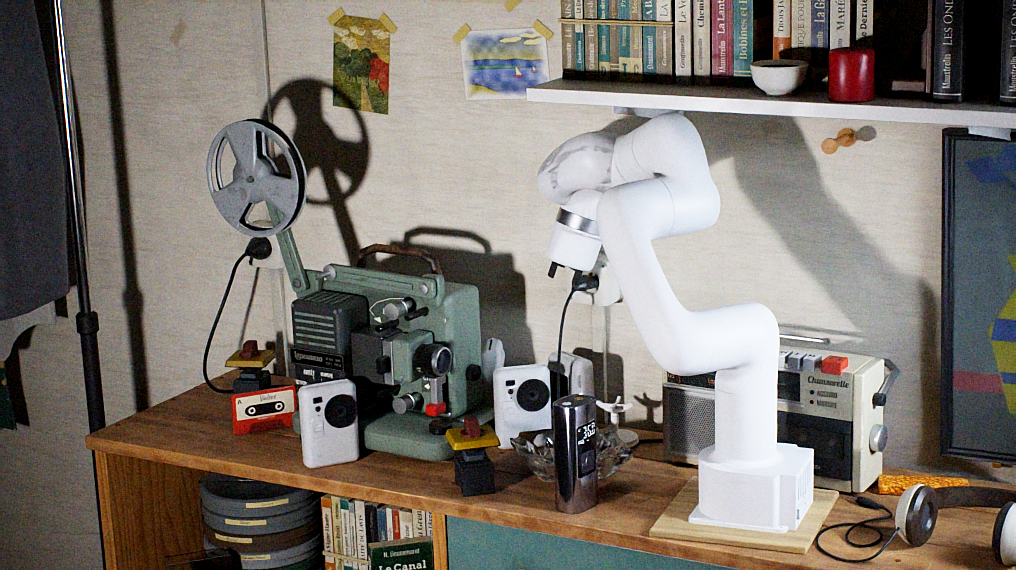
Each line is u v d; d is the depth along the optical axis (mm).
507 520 2437
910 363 2516
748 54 2375
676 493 2479
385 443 2632
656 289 2270
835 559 2247
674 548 2319
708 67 2407
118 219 3172
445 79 2775
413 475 2579
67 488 3397
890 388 2539
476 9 2719
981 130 2229
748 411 2313
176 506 2967
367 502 2892
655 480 2529
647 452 2639
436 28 2761
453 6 2738
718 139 2577
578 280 2635
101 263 3217
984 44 2276
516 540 2455
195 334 3149
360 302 2677
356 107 2867
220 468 2669
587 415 2400
